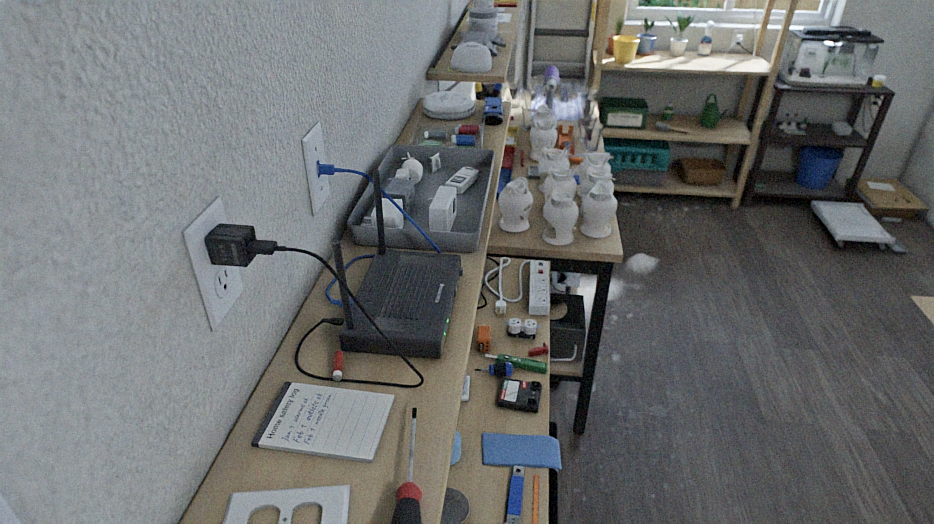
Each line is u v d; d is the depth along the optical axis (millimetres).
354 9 968
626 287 3053
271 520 556
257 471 601
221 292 595
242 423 653
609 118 3638
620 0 3545
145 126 469
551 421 2315
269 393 690
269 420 648
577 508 2002
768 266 3219
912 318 2853
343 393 682
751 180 3695
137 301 475
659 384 2483
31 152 364
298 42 754
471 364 1424
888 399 2418
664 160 3685
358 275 889
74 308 408
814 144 3522
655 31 3615
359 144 1052
